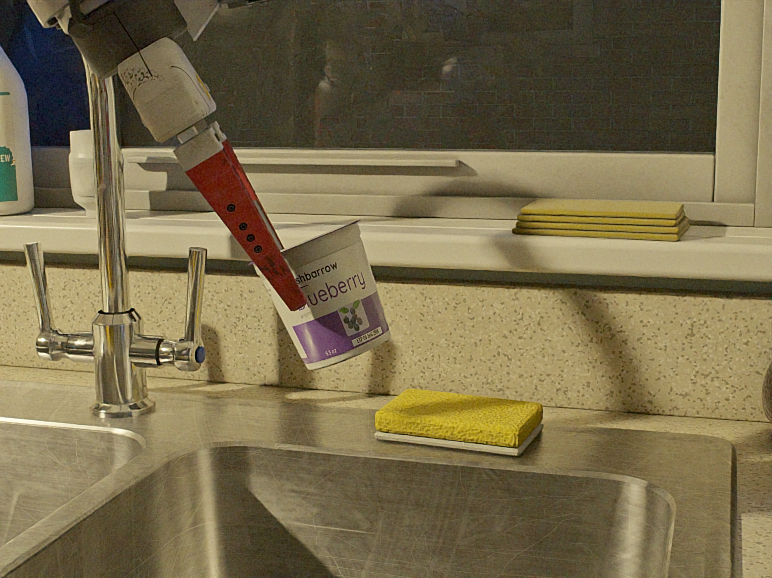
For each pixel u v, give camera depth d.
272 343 0.975
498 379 0.922
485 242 0.878
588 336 0.893
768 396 0.803
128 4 0.578
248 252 0.586
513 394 0.920
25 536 0.668
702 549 0.638
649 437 0.829
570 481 0.766
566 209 0.869
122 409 0.893
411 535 0.805
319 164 1.003
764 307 0.849
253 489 0.836
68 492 0.885
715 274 0.831
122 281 0.889
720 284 0.875
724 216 0.912
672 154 0.928
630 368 0.888
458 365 0.929
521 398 0.919
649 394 0.888
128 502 0.749
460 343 0.925
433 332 0.930
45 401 0.939
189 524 0.824
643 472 0.759
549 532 0.775
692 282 0.881
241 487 0.838
